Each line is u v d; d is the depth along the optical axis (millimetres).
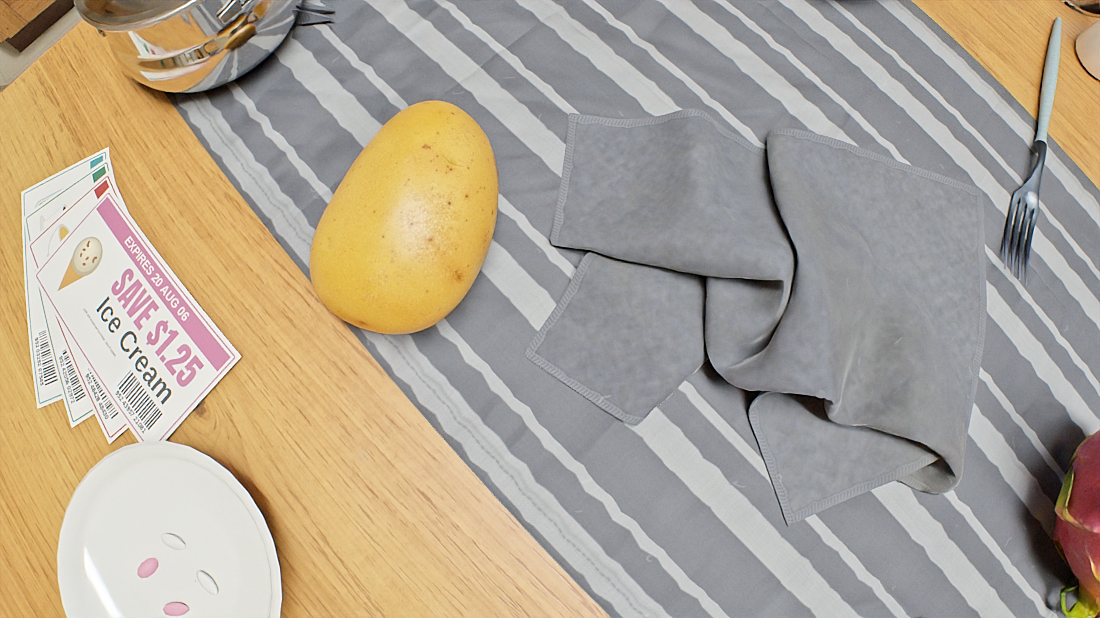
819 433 249
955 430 234
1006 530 239
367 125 285
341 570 239
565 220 270
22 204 279
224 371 255
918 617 231
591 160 279
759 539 241
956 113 290
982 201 275
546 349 259
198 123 287
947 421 231
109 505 231
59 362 258
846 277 240
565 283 267
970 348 258
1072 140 289
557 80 290
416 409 255
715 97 289
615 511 244
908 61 297
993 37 305
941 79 295
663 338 249
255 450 250
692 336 249
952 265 267
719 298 244
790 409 252
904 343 243
